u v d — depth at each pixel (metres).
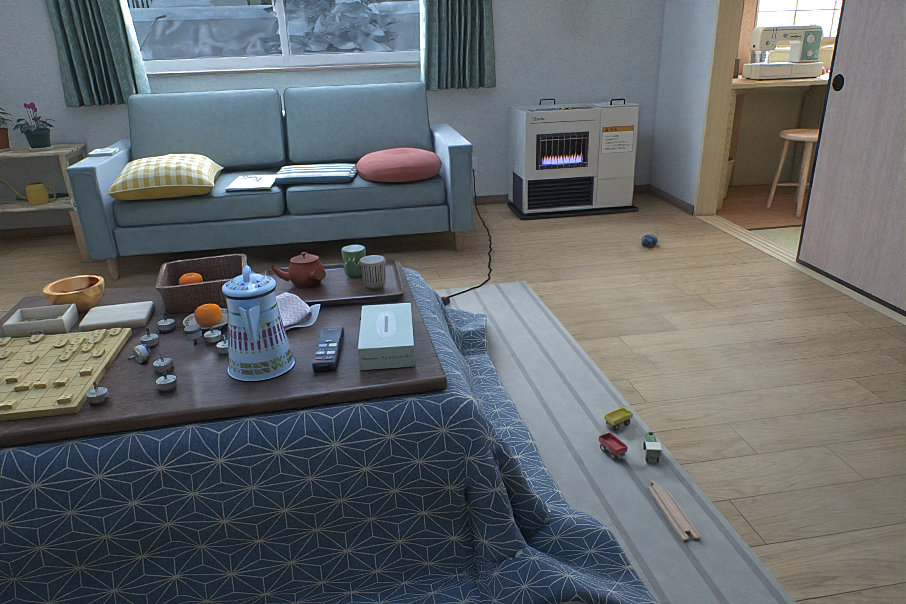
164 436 1.226
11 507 1.156
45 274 3.229
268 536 1.239
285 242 3.157
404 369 1.370
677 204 4.019
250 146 3.387
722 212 3.899
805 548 1.424
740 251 3.241
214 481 1.215
